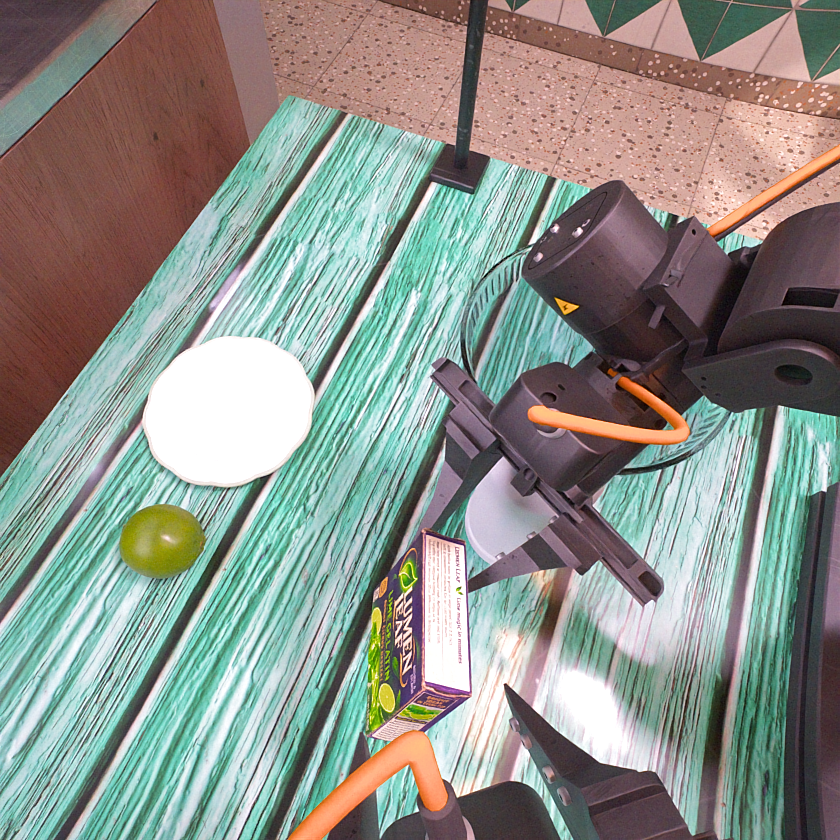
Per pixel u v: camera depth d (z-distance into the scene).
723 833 0.491
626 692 0.530
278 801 0.494
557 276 0.287
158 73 0.681
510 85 1.985
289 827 0.487
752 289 0.257
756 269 0.266
